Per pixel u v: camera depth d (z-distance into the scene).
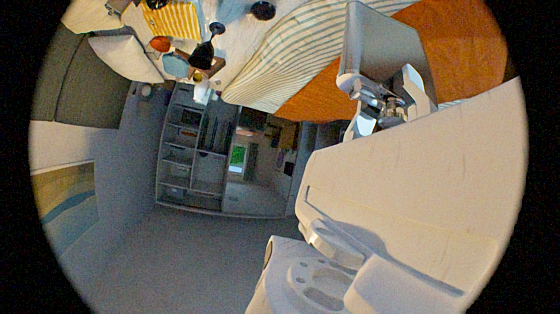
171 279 0.724
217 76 0.882
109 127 0.643
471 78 0.123
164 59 0.565
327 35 0.329
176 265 0.946
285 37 0.387
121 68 0.433
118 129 0.839
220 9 0.322
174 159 2.069
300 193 0.145
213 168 2.642
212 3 0.290
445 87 0.258
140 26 0.296
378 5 0.156
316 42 0.374
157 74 0.746
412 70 0.054
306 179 0.145
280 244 0.114
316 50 0.416
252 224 2.532
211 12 0.331
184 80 0.944
